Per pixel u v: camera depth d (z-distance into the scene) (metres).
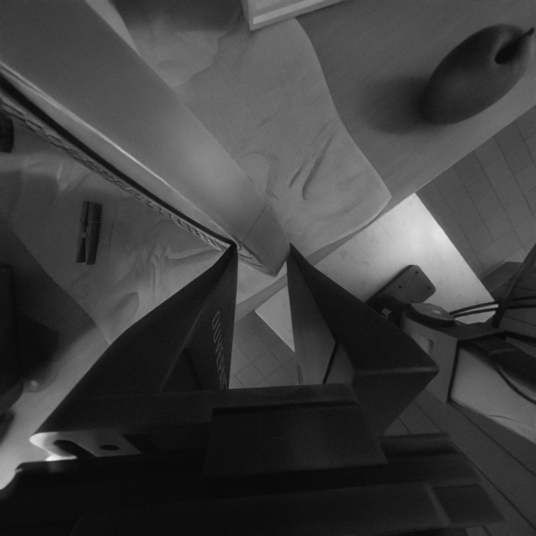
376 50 0.190
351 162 0.202
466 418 0.730
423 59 0.193
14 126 0.183
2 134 0.181
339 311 0.053
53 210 0.195
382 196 0.208
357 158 0.201
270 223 0.059
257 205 0.051
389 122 0.199
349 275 0.313
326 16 0.184
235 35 0.182
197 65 0.184
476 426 0.700
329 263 0.309
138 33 0.178
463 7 0.188
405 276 0.307
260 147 0.196
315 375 0.061
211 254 0.208
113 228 0.200
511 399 0.130
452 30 0.190
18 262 0.200
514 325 0.888
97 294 0.207
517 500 0.533
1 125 0.180
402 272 0.311
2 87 0.072
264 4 0.170
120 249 0.203
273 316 0.316
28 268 0.201
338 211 0.208
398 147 0.203
